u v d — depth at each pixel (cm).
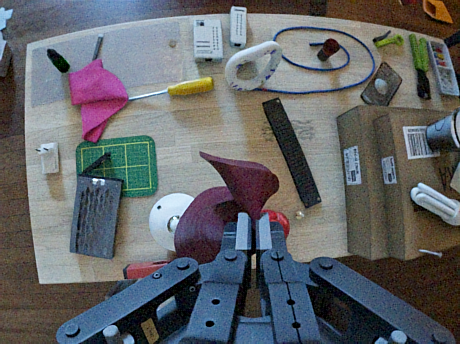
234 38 57.0
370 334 7.7
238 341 7.7
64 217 62.1
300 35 59.3
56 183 61.8
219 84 60.3
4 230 137.4
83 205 59.4
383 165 50.0
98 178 59.2
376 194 51.4
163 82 60.4
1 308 139.7
